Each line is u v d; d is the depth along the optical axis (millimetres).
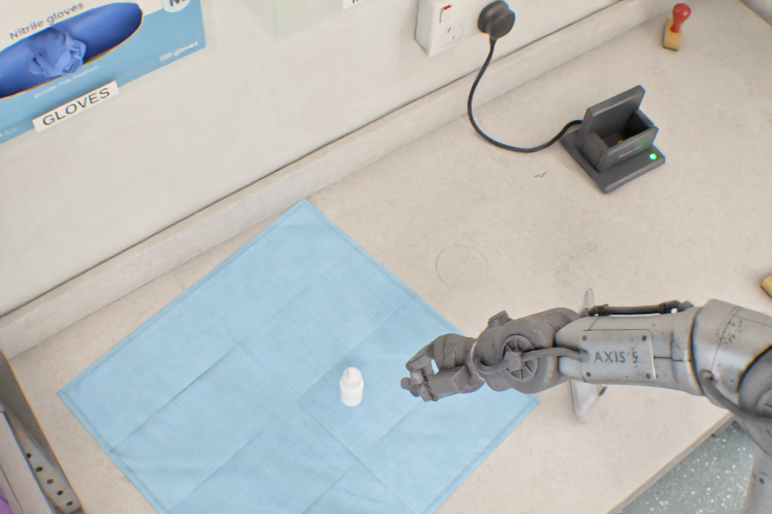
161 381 917
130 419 892
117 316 958
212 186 956
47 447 1146
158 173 884
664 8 1268
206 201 970
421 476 872
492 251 1026
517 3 1054
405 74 1024
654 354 586
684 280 1015
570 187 1084
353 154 1049
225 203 975
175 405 903
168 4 625
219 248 1013
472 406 917
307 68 907
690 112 1166
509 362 662
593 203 1071
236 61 833
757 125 1161
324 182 1056
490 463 884
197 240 982
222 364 931
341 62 934
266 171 998
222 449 879
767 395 507
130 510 839
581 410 896
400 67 1007
